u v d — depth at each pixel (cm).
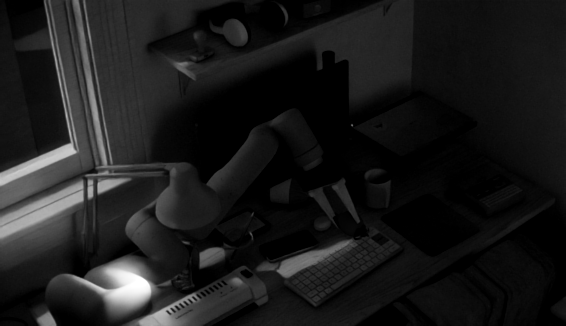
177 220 199.8
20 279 237.1
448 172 280.5
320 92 250.7
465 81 284.0
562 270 281.7
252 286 232.1
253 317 232.1
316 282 239.4
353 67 283.7
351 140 298.9
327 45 272.0
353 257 246.9
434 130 272.9
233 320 227.3
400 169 279.8
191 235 222.8
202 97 250.0
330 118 258.1
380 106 300.7
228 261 249.8
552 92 256.5
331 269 243.3
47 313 229.2
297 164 220.0
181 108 246.9
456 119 277.5
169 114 245.2
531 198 268.1
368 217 263.9
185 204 199.9
